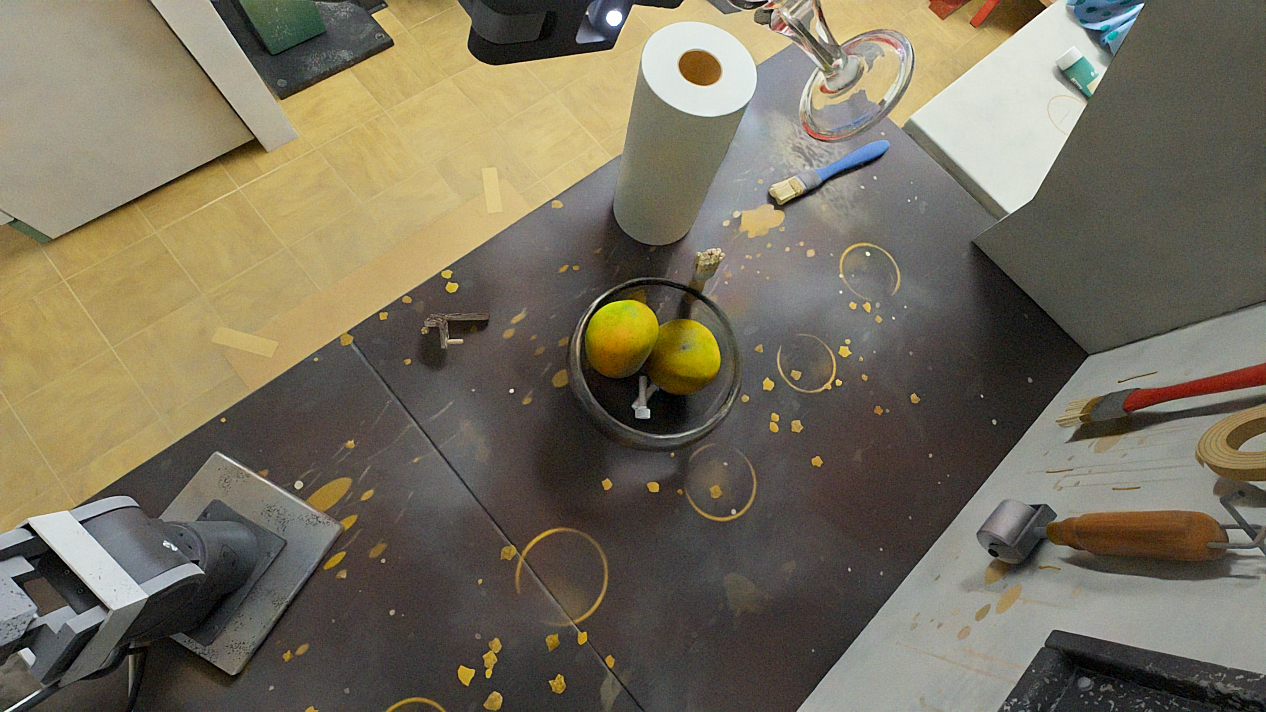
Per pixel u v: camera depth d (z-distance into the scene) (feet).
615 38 0.614
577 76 6.037
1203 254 1.801
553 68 6.022
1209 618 1.049
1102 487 1.577
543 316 2.029
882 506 1.998
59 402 4.345
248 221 5.009
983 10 6.993
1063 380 2.273
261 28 5.171
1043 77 2.804
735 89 1.531
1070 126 2.726
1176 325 1.995
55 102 3.910
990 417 2.171
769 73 2.545
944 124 2.608
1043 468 1.873
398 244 5.136
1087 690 1.105
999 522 1.562
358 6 5.784
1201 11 1.472
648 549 1.835
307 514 1.678
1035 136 2.671
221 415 1.769
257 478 1.688
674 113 1.502
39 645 1.036
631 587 1.792
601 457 1.904
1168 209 1.798
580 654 1.712
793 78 2.557
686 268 2.175
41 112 3.900
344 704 1.586
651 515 1.870
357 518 1.737
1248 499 1.201
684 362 1.751
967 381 2.205
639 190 1.891
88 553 1.120
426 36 5.906
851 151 2.476
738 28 6.591
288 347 4.711
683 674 1.737
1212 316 1.890
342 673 1.608
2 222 4.288
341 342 1.893
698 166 1.709
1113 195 1.894
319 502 1.735
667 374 1.766
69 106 3.986
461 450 1.844
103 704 1.507
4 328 4.448
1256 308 1.751
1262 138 1.531
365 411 1.837
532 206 5.475
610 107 5.976
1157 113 1.671
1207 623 1.044
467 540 1.763
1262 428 1.231
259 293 4.828
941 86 6.797
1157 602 1.155
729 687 1.745
